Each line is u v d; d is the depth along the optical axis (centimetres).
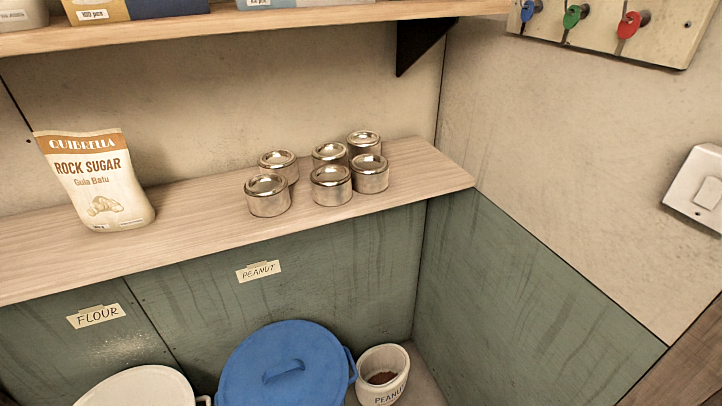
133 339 99.1
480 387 108.3
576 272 63.4
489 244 87.2
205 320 105.7
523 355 84.0
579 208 59.8
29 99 59.7
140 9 41.2
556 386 75.1
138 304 93.1
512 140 71.4
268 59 71.6
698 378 46.4
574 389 70.1
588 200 57.7
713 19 36.9
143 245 59.9
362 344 148.1
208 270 95.7
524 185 71.1
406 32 74.6
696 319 45.9
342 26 73.5
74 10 38.3
